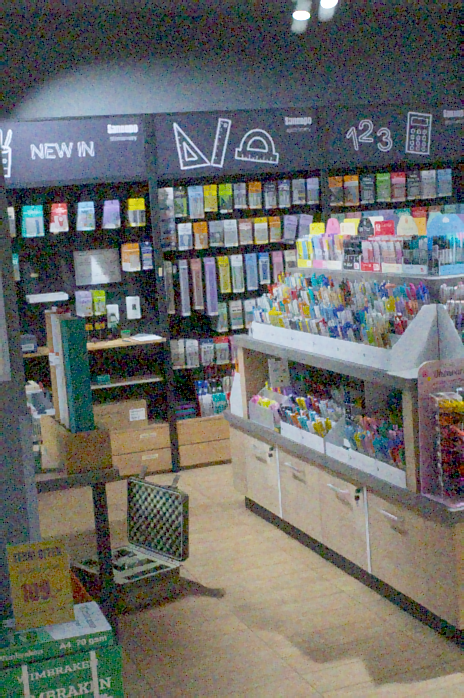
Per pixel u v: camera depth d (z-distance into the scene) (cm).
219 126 698.5
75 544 570.9
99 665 270.7
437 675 385.6
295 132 717.3
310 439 503.0
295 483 528.9
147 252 693.3
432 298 438.2
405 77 780.0
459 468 396.7
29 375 694.4
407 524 425.4
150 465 703.7
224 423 719.0
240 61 735.4
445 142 757.4
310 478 510.8
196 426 712.3
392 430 446.8
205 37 725.2
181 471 712.8
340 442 489.6
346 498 475.7
